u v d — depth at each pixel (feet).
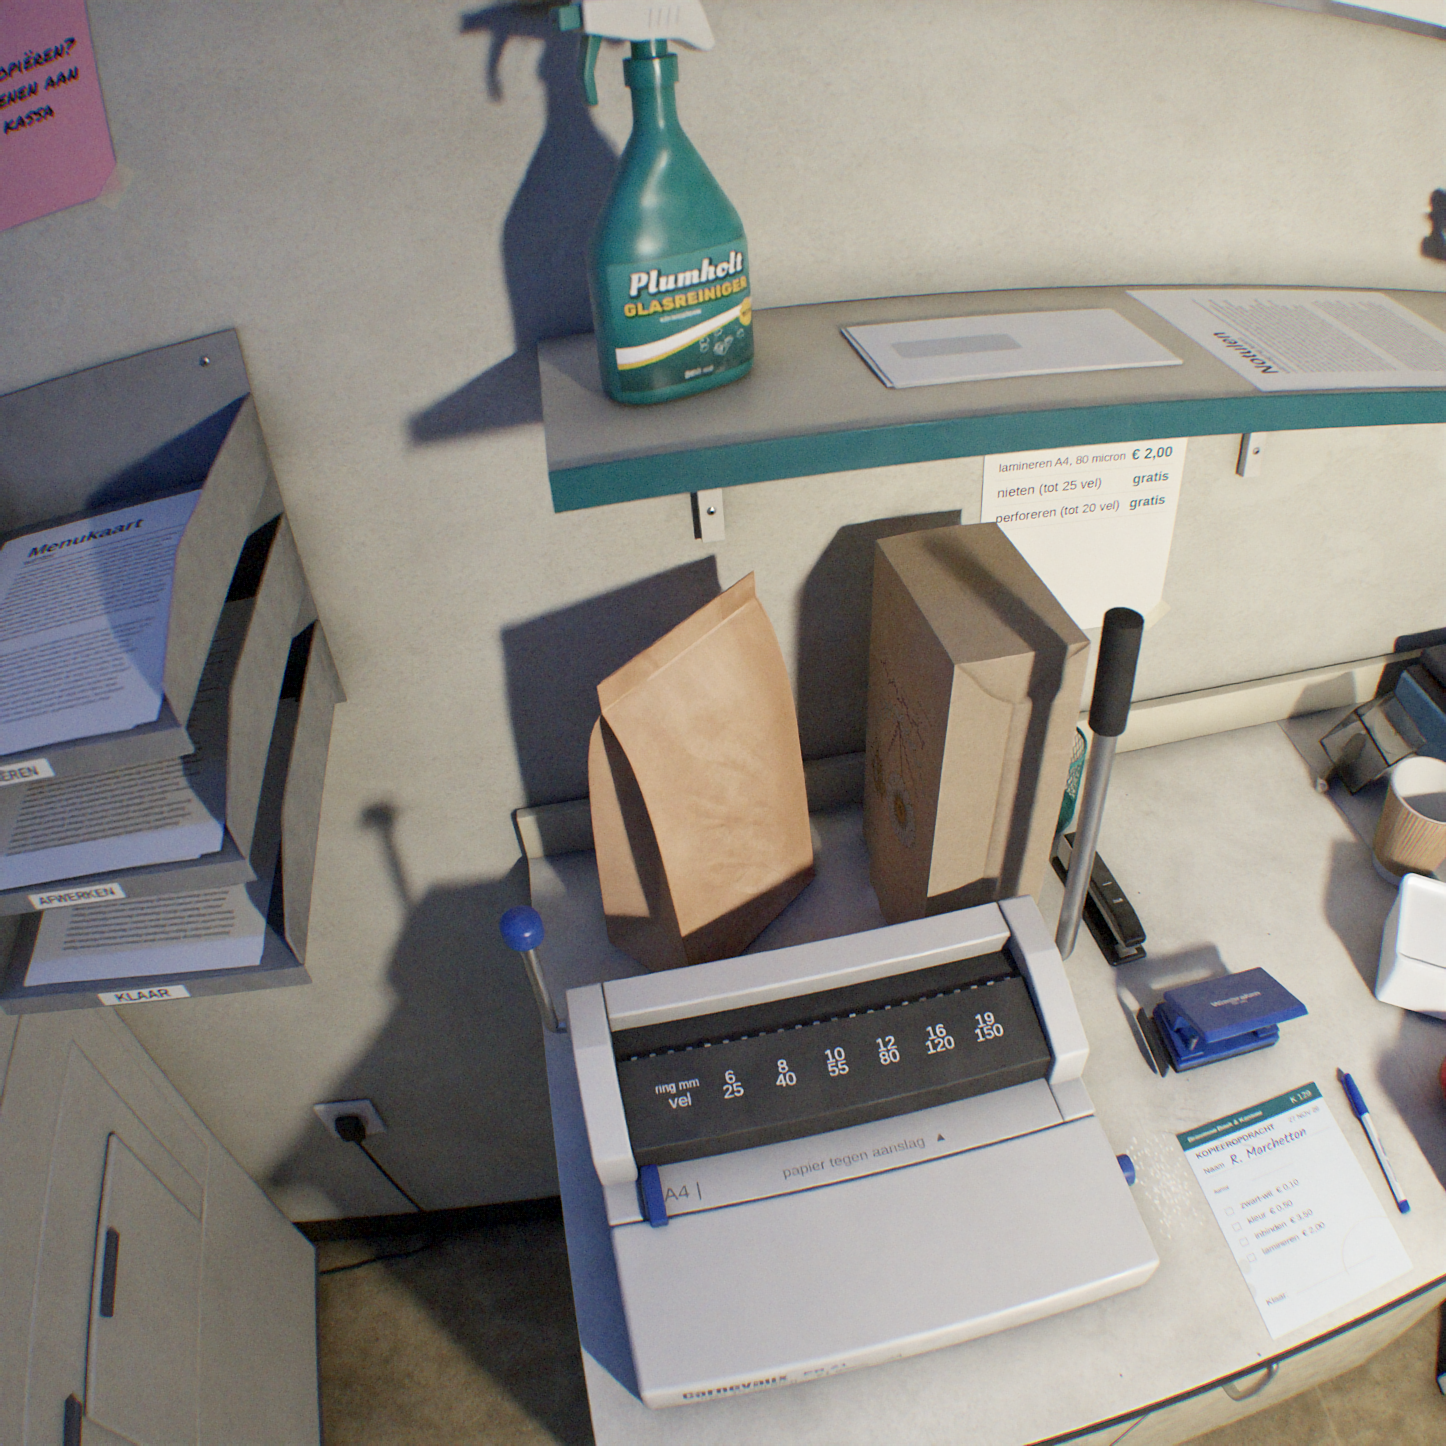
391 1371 4.880
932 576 2.863
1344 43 2.377
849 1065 2.717
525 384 2.750
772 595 3.314
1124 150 2.566
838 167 2.513
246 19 1.985
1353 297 2.825
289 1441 3.935
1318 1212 2.509
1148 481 3.272
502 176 2.386
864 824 3.706
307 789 2.674
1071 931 2.876
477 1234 5.531
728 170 2.477
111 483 2.636
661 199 2.039
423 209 2.398
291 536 2.854
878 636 3.145
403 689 3.284
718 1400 2.322
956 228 2.663
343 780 3.462
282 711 3.073
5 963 2.355
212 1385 3.458
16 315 2.286
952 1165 2.615
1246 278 2.859
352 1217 5.370
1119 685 2.346
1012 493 3.221
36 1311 2.495
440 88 2.212
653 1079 2.702
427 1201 5.341
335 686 3.134
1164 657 3.770
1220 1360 2.243
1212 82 2.449
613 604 3.233
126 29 1.912
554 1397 4.789
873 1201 2.557
